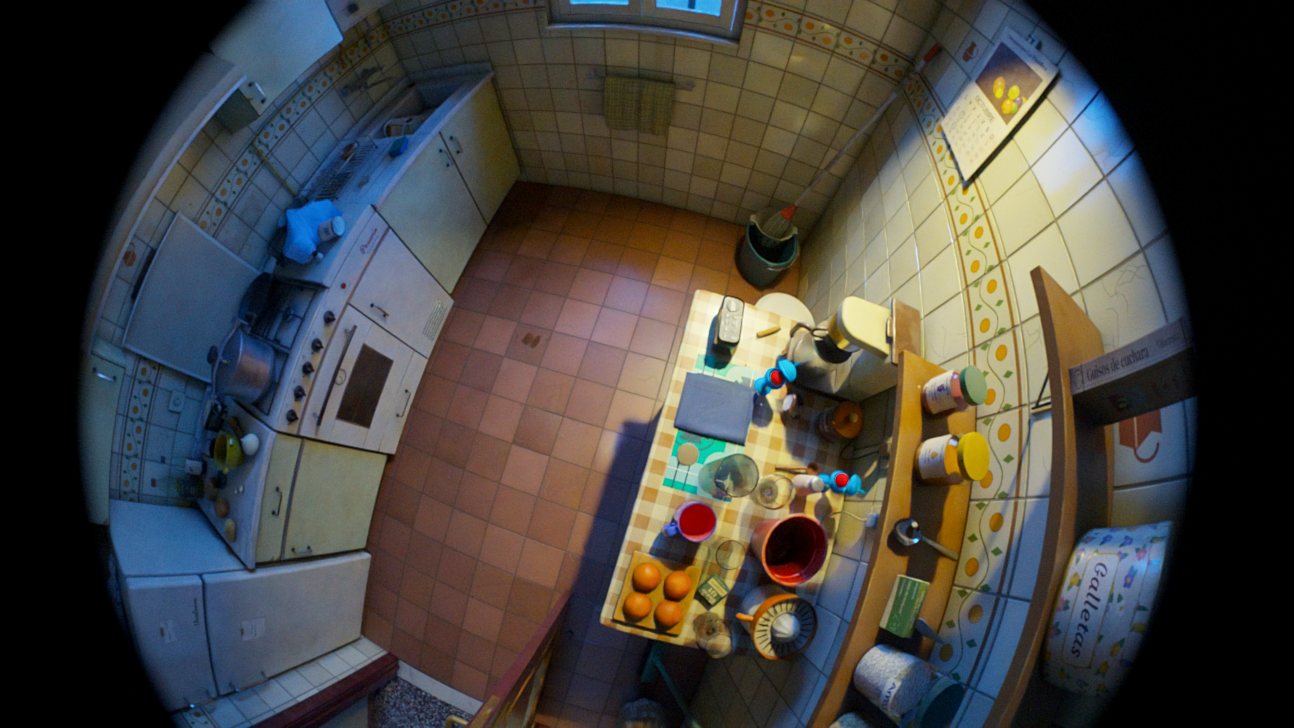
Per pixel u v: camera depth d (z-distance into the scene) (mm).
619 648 1480
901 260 838
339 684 952
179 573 394
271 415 838
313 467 1063
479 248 1934
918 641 400
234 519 731
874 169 1041
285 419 880
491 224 1973
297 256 844
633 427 1709
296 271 922
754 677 973
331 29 468
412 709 1340
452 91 1250
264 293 904
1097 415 169
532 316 1831
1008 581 301
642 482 913
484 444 1686
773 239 1647
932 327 666
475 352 1788
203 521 699
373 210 1011
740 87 1103
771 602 702
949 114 517
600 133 1560
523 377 1759
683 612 826
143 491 426
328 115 896
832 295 1355
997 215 428
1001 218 417
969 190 512
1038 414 329
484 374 1762
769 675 892
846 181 1334
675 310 1840
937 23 419
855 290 1141
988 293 475
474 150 1433
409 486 1633
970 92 403
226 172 549
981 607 333
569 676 1441
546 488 1644
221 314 776
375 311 1226
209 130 358
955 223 580
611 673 1448
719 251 1926
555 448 1685
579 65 1154
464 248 1721
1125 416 134
